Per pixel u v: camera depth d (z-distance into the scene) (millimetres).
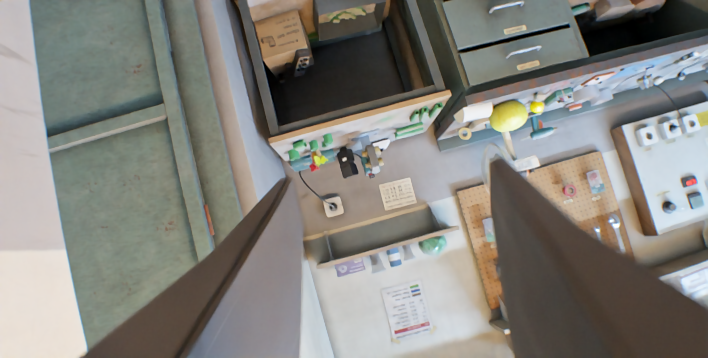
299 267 88
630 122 2172
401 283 2088
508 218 72
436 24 1711
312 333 1590
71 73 1276
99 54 1286
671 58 1660
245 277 63
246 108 1515
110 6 1307
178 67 1296
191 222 1193
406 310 2070
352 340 2058
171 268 1208
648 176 2026
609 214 2092
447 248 2106
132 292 1196
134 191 1234
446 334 2056
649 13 1856
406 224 2122
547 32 1750
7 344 260
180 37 1308
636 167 2035
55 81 1272
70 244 1209
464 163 2155
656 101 2184
